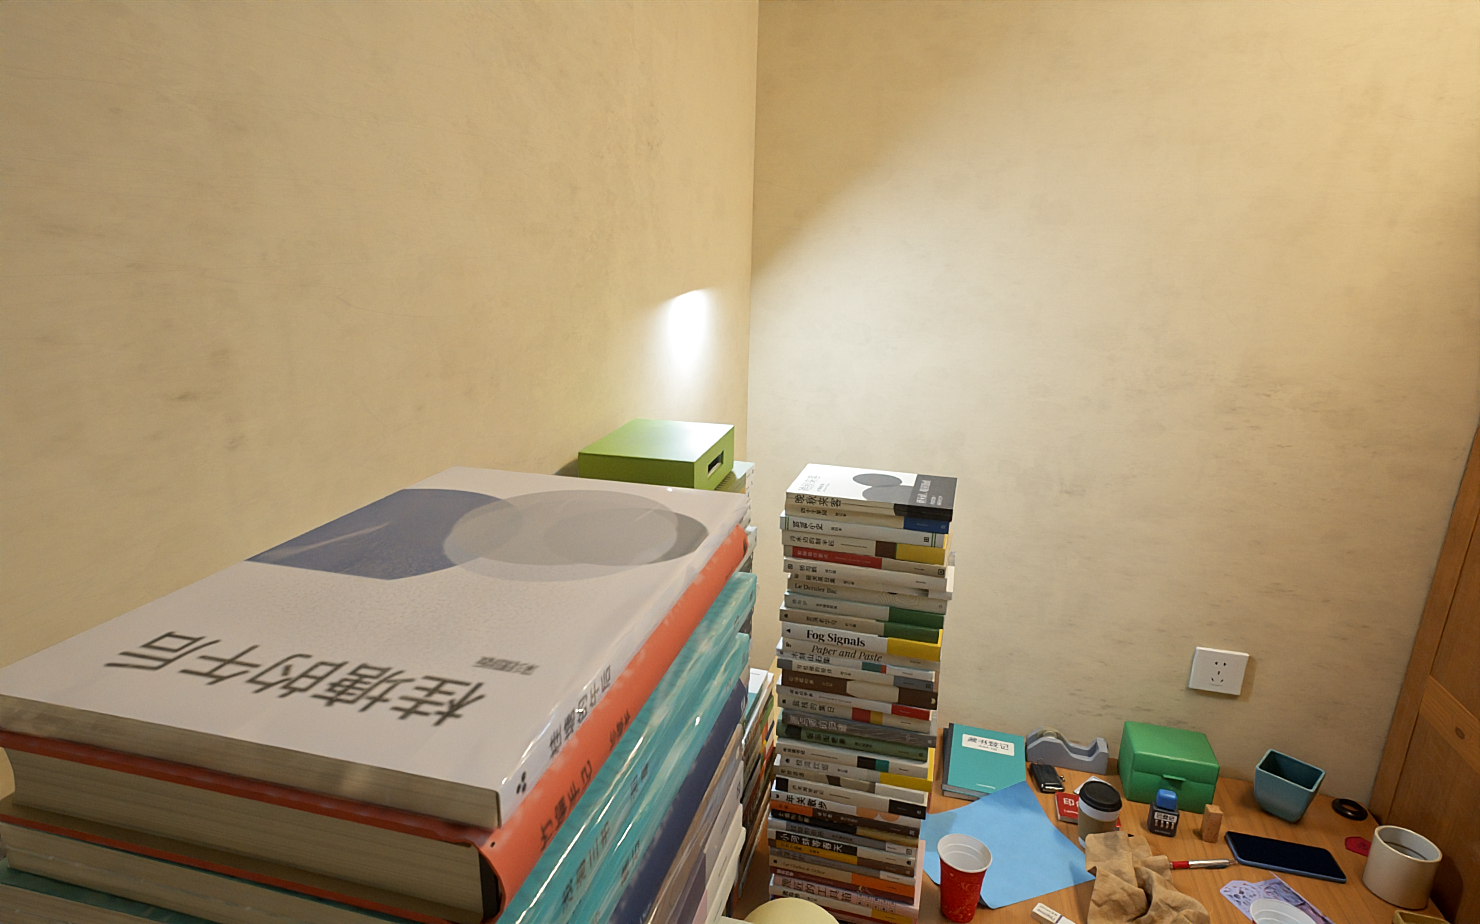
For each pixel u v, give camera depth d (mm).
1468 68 1234
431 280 653
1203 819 1443
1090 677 1639
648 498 353
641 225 1053
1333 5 1254
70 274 392
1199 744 1533
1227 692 1566
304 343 533
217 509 482
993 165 1435
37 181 376
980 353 1527
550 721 191
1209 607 1541
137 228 421
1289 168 1323
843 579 1082
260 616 240
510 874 172
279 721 189
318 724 188
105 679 205
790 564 1088
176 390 450
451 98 655
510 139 742
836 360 1603
